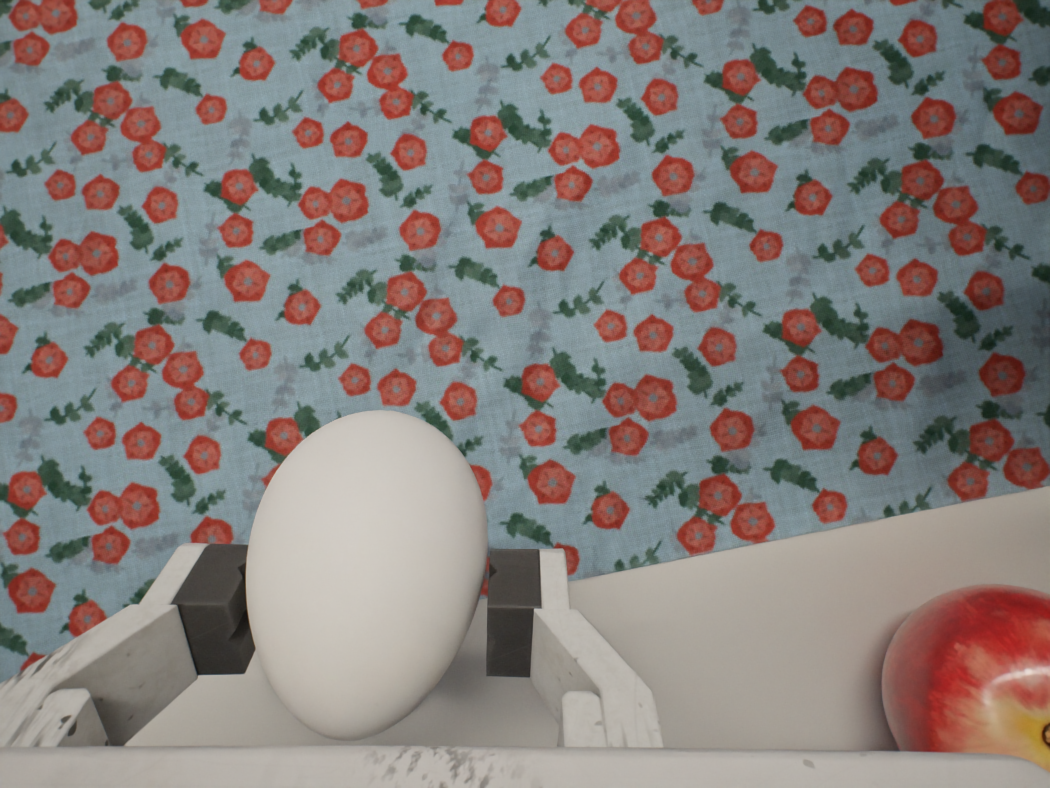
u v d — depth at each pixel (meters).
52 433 0.238
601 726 0.092
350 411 0.235
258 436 0.235
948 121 0.235
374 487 0.107
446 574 0.108
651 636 0.226
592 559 0.228
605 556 0.228
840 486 0.227
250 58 0.246
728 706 0.224
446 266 0.238
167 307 0.240
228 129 0.244
